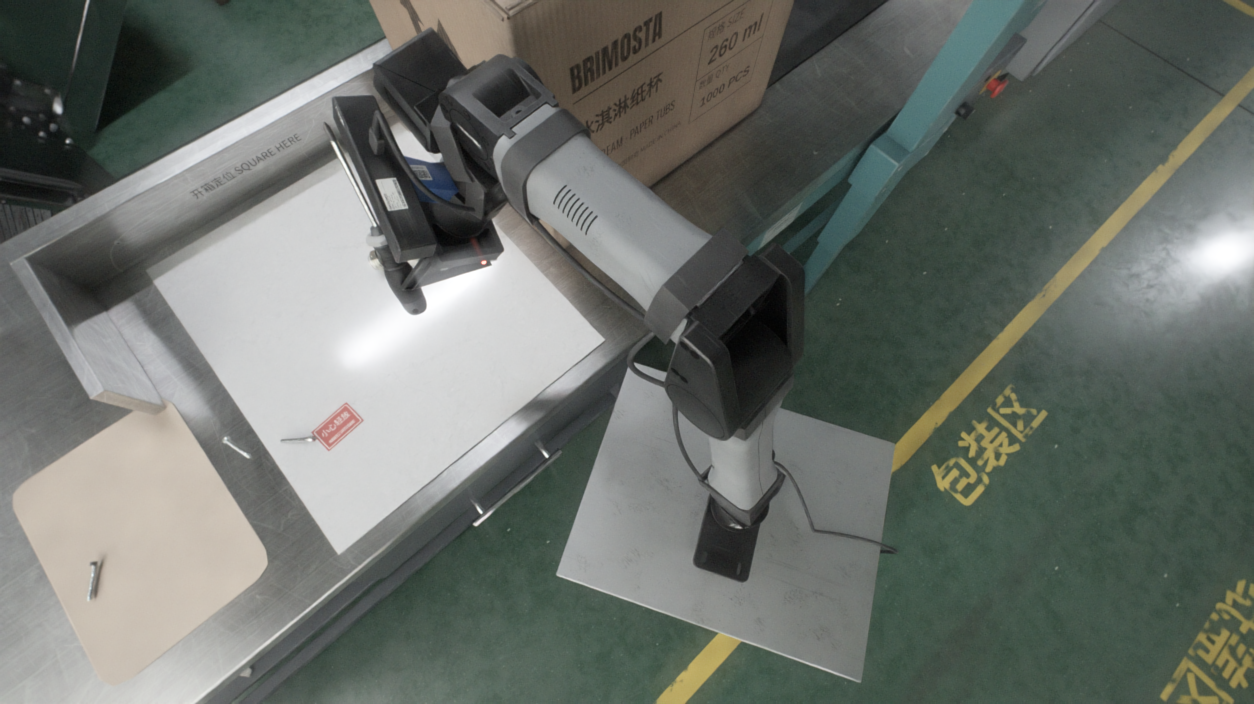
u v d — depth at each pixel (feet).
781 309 1.091
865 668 3.908
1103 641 4.016
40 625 1.970
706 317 0.908
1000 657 3.959
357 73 2.563
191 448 2.201
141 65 5.751
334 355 2.357
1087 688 3.904
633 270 0.974
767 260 0.941
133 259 2.473
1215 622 4.085
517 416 2.292
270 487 2.161
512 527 4.187
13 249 2.510
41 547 2.056
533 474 2.483
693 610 2.089
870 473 2.297
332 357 2.354
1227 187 5.559
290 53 5.873
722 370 0.913
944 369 4.759
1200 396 4.732
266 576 2.045
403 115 1.286
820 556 2.172
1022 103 5.900
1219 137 5.795
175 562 2.049
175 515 2.108
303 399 2.283
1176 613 4.100
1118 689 3.907
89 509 2.108
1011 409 4.640
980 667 3.932
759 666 3.894
